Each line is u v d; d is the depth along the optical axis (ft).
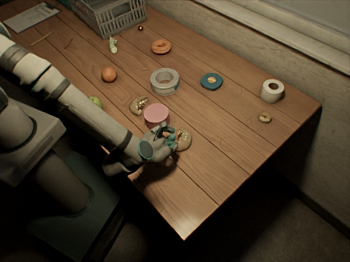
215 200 2.759
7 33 1.693
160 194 2.837
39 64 1.666
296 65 3.509
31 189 5.857
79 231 4.258
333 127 3.638
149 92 3.800
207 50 4.293
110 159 2.201
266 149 3.096
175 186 2.883
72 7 5.093
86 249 4.082
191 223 2.629
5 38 1.653
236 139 3.207
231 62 4.077
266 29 3.434
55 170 3.493
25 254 5.020
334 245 4.788
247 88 3.718
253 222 5.139
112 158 2.186
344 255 4.677
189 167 3.014
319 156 4.190
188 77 3.926
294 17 3.295
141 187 2.899
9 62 1.605
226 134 3.261
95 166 4.984
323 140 3.924
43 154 3.081
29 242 5.154
